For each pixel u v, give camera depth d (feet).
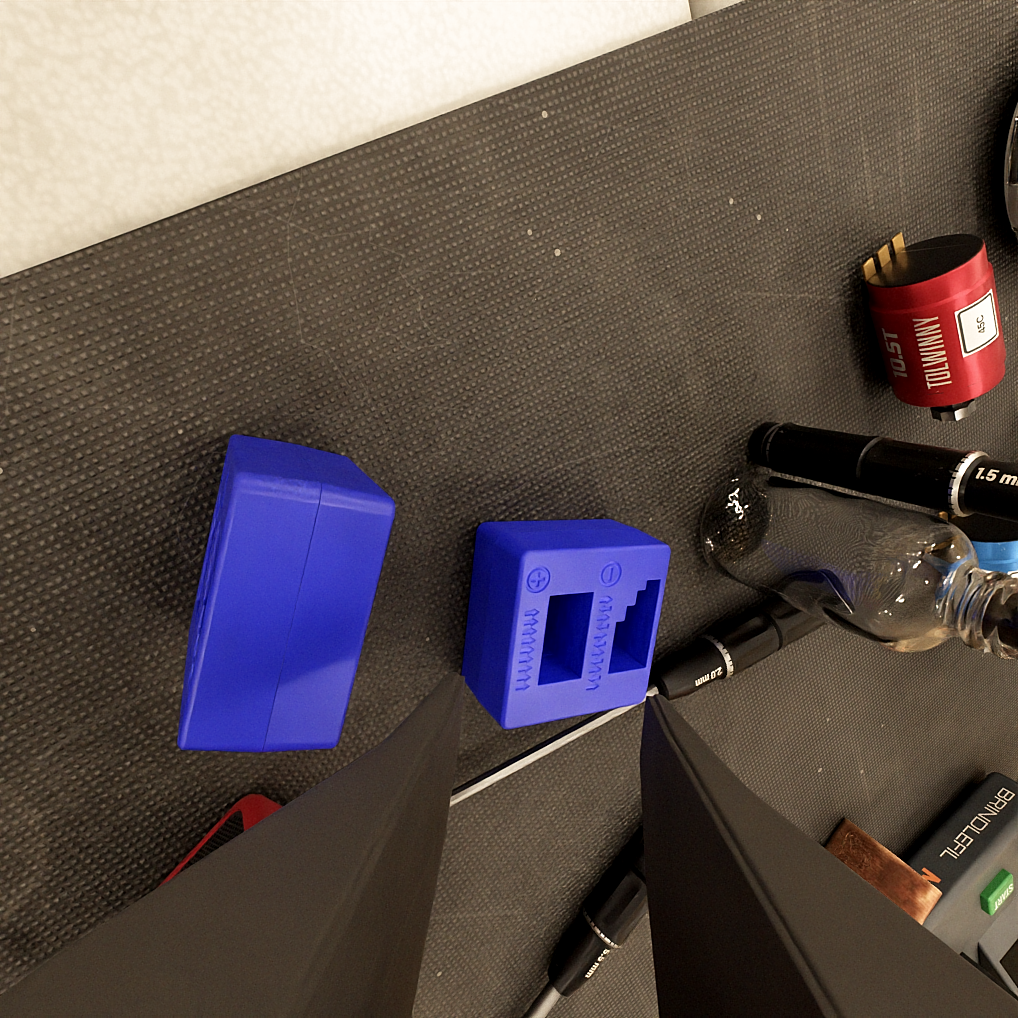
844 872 0.193
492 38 0.499
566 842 0.729
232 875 0.169
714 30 0.573
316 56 0.446
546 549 0.510
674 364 0.641
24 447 0.410
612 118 0.547
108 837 0.491
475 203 0.509
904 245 0.761
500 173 0.513
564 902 0.751
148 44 0.403
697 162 0.598
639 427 0.639
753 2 0.586
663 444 0.658
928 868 1.082
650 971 0.863
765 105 0.619
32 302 0.394
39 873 0.474
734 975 0.192
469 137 0.494
